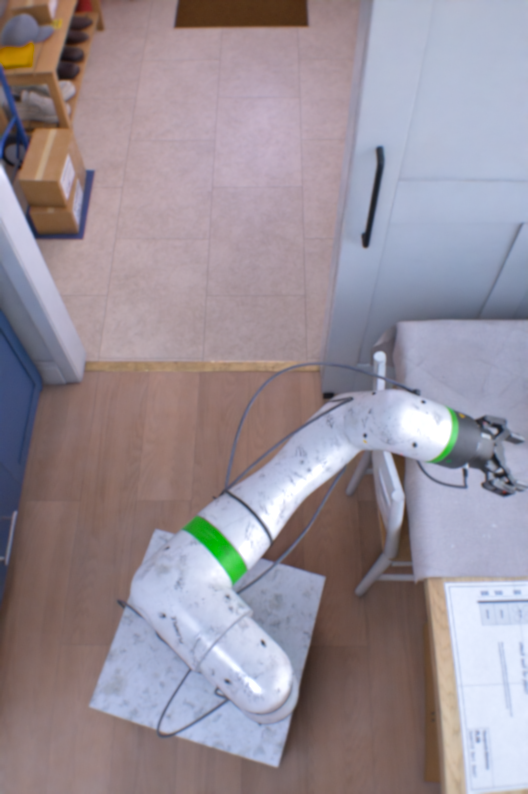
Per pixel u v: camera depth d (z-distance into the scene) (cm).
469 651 140.4
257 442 245.9
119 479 239.8
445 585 146.9
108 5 376.2
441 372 172.3
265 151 316.9
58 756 197.7
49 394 256.6
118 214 299.4
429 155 155.8
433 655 141.7
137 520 232.6
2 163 312.2
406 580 202.8
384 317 211.9
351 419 115.4
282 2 373.2
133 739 200.1
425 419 109.9
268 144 319.1
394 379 243.9
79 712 203.8
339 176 308.7
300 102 332.8
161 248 290.0
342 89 337.1
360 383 246.6
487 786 127.7
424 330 177.8
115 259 287.4
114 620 216.9
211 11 369.9
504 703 135.3
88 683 207.9
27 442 236.2
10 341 220.8
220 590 103.7
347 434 117.4
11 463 221.7
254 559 109.7
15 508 225.1
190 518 232.6
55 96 290.3
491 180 161.6
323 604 218.4
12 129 310.5
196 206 301.2
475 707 135.1
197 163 313.8
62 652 212.3
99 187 307.3
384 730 200.5
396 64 134.2
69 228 290.6
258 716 121.5
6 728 201.4
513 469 159.2
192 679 156.9
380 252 183.7
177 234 293.6
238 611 101.9
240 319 272.0
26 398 237.4
